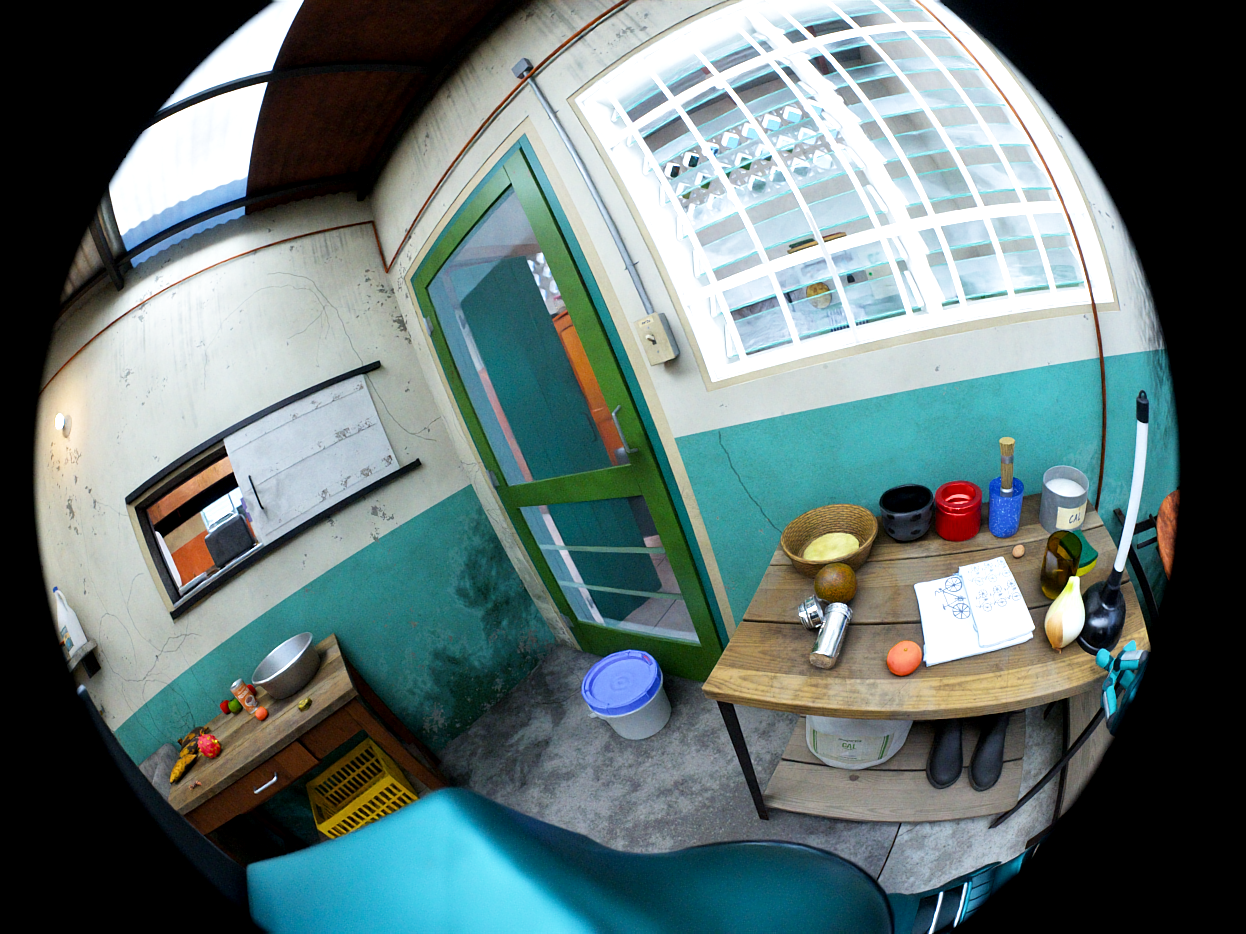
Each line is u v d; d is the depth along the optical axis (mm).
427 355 1570
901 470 628
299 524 1152
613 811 906
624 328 919
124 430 486
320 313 1267
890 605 464
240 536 970
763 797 668
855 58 921
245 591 926
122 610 366
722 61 1289
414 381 1623
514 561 1873
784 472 817
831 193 1819
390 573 1436
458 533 1711
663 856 74
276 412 1109
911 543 555
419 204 1169
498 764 1249
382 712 1188
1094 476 248
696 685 1376
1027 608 255
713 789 873
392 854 55
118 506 446
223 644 781
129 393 498
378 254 1474
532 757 1256
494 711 1613
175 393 721
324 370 1292
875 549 605
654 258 780
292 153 726
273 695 714
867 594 517
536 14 473
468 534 1749
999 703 189
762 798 622
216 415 897
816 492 783
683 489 1030
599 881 53
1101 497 231
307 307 1215
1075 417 273
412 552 1529
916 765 485
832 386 665
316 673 866
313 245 1198
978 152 549
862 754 558
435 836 65
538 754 1267
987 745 338
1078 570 190
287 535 1100
